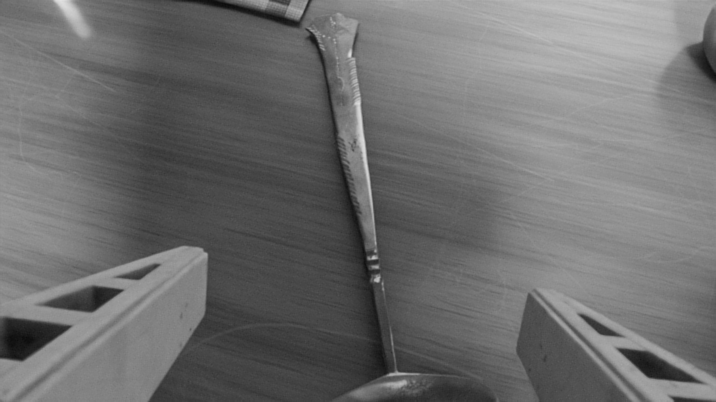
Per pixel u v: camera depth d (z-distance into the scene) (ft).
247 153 0.595
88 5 0.710
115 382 0.205
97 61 0.664
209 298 0.520
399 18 0.684
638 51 0.650
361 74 0.643
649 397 0.188
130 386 0.221
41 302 0.211
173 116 0.621
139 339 0.225
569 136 0.596
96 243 0.549
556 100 0.619
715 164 0.575
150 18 0.695
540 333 0.289
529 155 0.586
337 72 0.629
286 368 0.488
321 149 0.595
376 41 0.667
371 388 0.457
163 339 0.256
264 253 0.540
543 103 0.617
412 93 0.628
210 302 0.518
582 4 0.689
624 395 0.197
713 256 0.527
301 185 0.575
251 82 0.642
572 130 0.599
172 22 0.691
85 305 0.235
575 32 0.667
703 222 0.544
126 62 0.662
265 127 0.611
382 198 0.565
